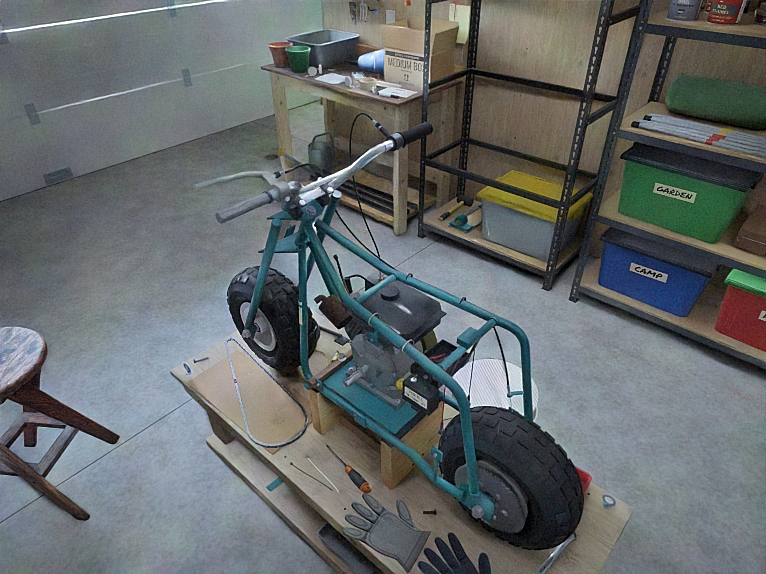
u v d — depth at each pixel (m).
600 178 2.456
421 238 3.405
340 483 1.485
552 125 3.005
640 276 2.590
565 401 2.306
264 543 1.809
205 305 2.861
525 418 1.297
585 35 2.674
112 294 2.945
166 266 3.164
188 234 3.462
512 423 1.179
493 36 3.003
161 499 1.943
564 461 1.148
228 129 5.012
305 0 5.088
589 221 2.590
